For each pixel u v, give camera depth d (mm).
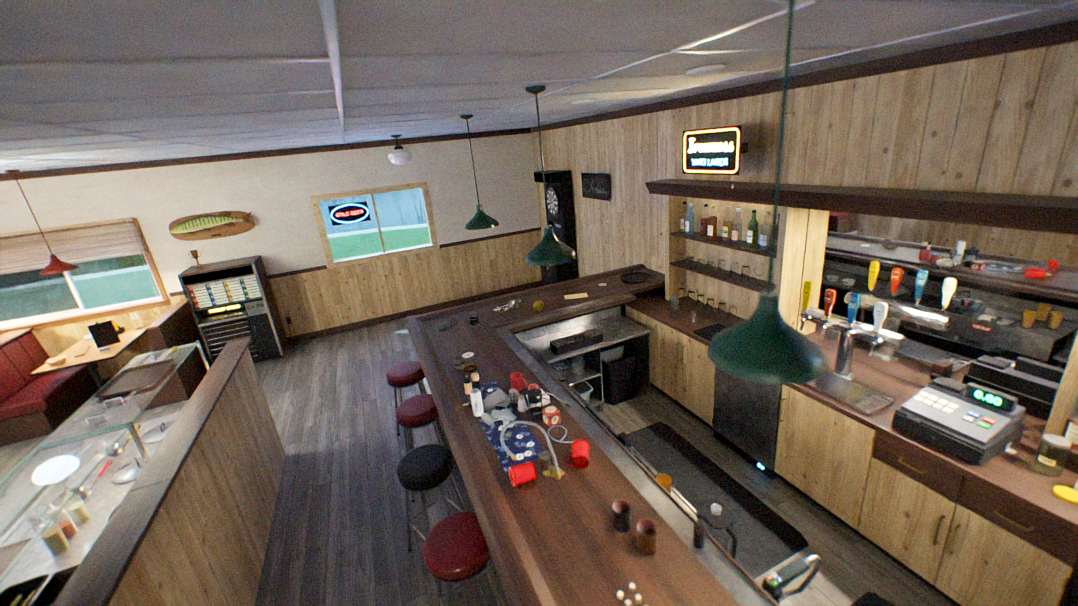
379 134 5086
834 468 2762
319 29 969
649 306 4427
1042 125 2030
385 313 7233
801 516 2954
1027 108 2062
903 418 2344
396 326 7034
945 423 2207
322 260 6636
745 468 3414
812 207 2862
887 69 2525
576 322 4474
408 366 4002
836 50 2099
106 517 2404
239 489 2903
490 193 7427
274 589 2819
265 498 3341
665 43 1514
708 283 4250
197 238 5915
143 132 2483
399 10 898
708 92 3755
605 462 2141
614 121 5149
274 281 6446
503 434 2425
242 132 3138
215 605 2270
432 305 7510
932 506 2276
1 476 4253
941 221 2243
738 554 2734
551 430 2420
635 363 4319
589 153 5830
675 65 2051
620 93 3131
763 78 3105
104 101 1499
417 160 6815
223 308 5953
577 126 5969
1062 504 1856
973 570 2164
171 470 2130
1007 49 2067
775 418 3083
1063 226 1856
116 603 1596
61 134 2266
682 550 1653
